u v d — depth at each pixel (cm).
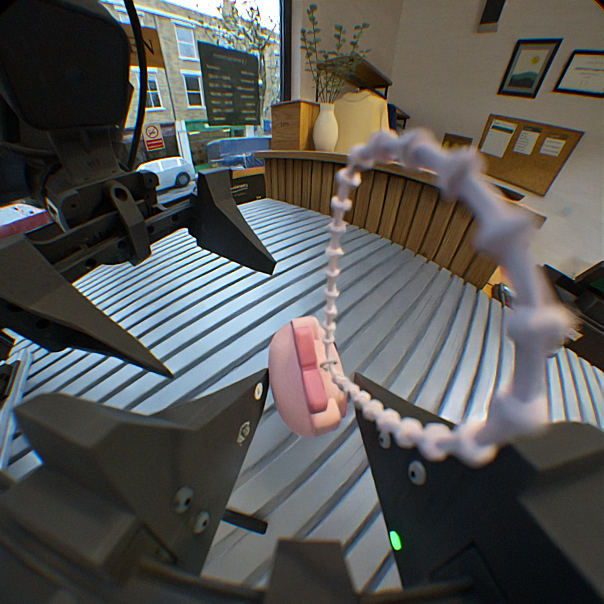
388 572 8.0
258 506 11.5
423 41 88.5
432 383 19.5
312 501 12.0
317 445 15.4
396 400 6.0
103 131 5.5
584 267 94.9
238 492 12.1
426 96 118.0
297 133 57.4
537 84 62.6
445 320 26.5
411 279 35.6
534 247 123.0
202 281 31.1
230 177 11.6
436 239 45.2
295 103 49.5
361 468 14.7
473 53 75.3
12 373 13.0
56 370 16.8
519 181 107.1
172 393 17.7
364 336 24.2
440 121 125.1
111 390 16.6
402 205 47.0
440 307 28.6
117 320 24.3
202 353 21.5
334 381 6.2
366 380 8.1
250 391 6.8
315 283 31.2
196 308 26.6
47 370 16.5
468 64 82.0
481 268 39.4
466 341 24.4
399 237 53.3
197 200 10.9
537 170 92.6
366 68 79.3
